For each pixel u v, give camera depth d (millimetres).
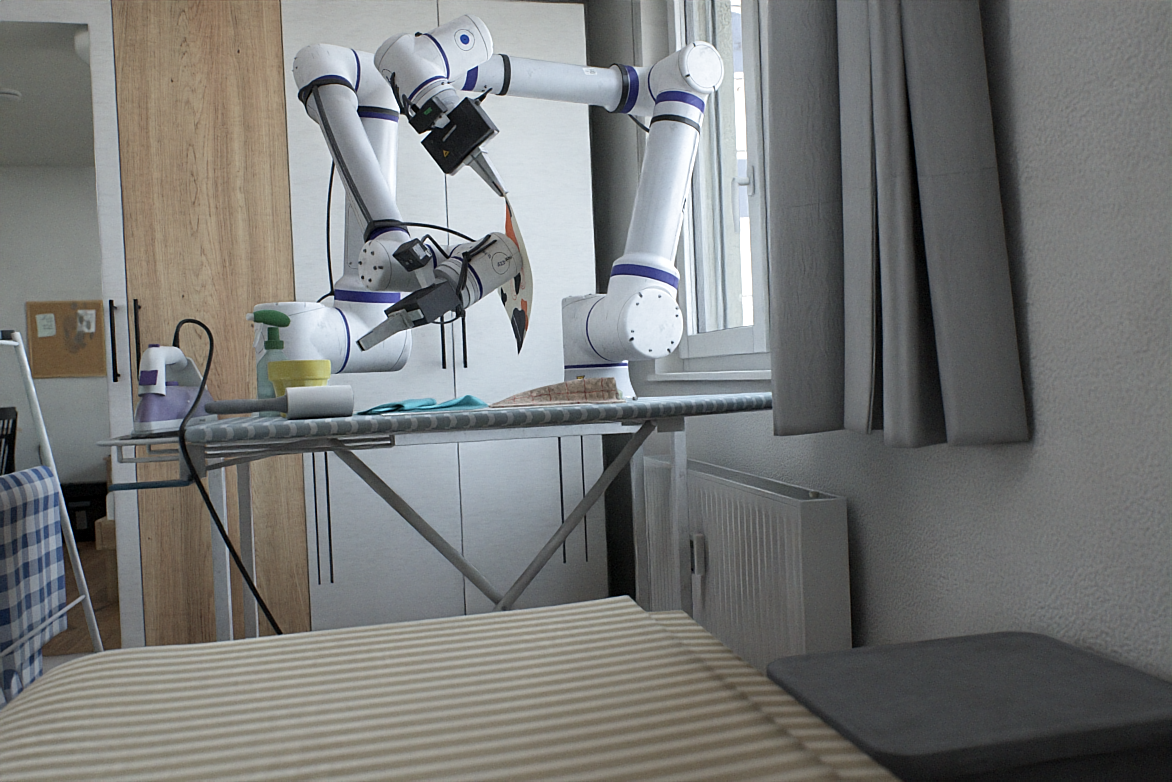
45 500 1594
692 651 996
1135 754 878
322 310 2109
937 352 1225
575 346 2210
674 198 2086
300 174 2726
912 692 979
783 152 1464
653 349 2028
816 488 1836
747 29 2236
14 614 1432
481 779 715
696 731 779
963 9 1216
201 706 915
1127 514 1066
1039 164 1180
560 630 1110
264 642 1121
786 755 718
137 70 2628
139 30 2628
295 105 2721
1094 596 1122
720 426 2345
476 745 783
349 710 884
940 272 1221
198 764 772
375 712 875
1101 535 1106
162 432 1422
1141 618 1053
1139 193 1028
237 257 2691
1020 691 969
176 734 843
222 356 2685
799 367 1466
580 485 2918
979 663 1063
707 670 930
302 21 2723
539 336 2885
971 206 1213
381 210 1851
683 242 2777
